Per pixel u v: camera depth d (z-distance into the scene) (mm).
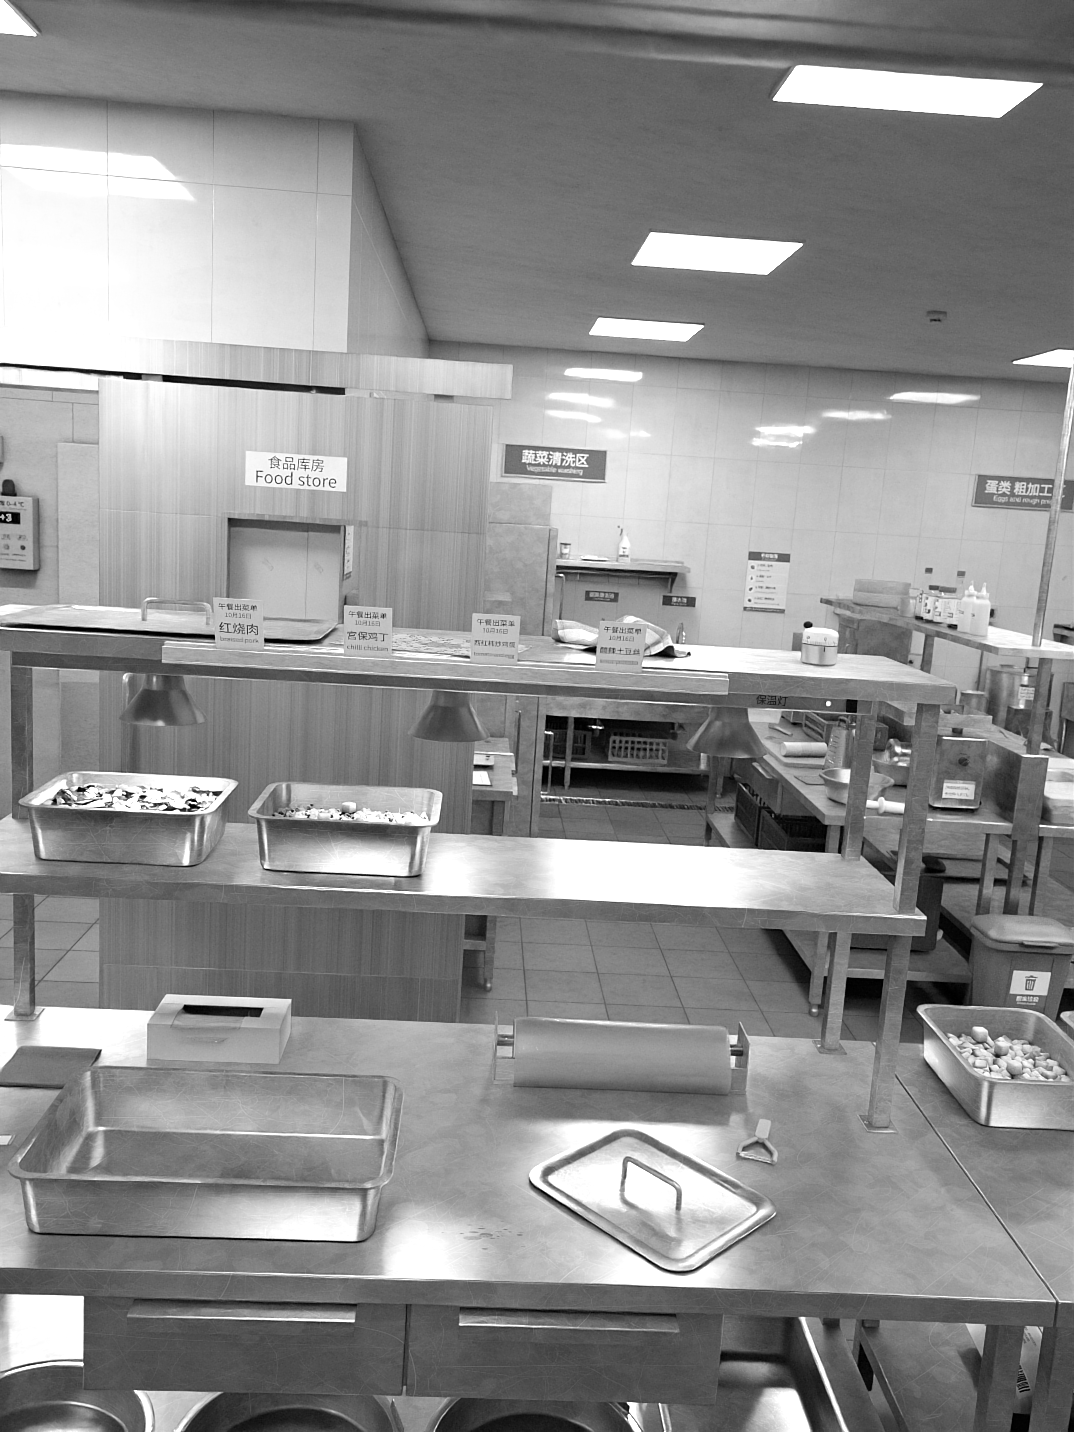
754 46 399
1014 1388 1715
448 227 4671
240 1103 1937
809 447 8188
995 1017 2396
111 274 3486
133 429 3500
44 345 3433
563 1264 1661
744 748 2064
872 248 4576
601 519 8219
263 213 3472
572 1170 1892
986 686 8279
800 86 2910
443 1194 1808
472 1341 1642
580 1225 1753
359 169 3632
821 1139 2043
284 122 3431
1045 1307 1658
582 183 3919
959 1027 2395
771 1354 2379
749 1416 2215
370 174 3935
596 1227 1751
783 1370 2339
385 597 3616
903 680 1942
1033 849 7127
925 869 5832
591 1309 1632
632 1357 1657
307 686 3656
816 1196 1870
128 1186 1639
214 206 3464
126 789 2172
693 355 7904
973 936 4492
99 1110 1925
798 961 5054
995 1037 2400
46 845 1993
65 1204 1643
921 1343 2445
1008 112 3033
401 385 3491
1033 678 8042
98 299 3497
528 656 1940
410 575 3608
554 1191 1824
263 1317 1589
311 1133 1946
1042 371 7665
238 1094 1935
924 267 4851
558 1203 1804
